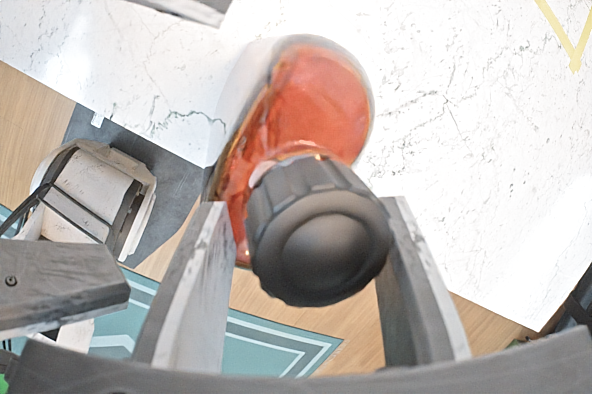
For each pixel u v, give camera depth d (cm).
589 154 37.5
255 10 23.1
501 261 41.2
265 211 7.0
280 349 155.3
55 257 7.2
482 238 38.1
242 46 24.1
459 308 173.8
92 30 20.6
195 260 7.4
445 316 5.6
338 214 6.8
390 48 26.3
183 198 96.2
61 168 39.3
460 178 33.4
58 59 20.8
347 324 157.2
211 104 25.6
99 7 20.0
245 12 23.0
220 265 9.0
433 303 5.9
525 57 28.8
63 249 7.6
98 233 37.7
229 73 24.8
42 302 5.8
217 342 8.0
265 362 157.9
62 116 91.9
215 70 24.5
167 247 120.7
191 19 6.1
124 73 22.9
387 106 28.5
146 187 55.9
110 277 7.8
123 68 22.7
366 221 7.0
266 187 7.5
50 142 94.2
